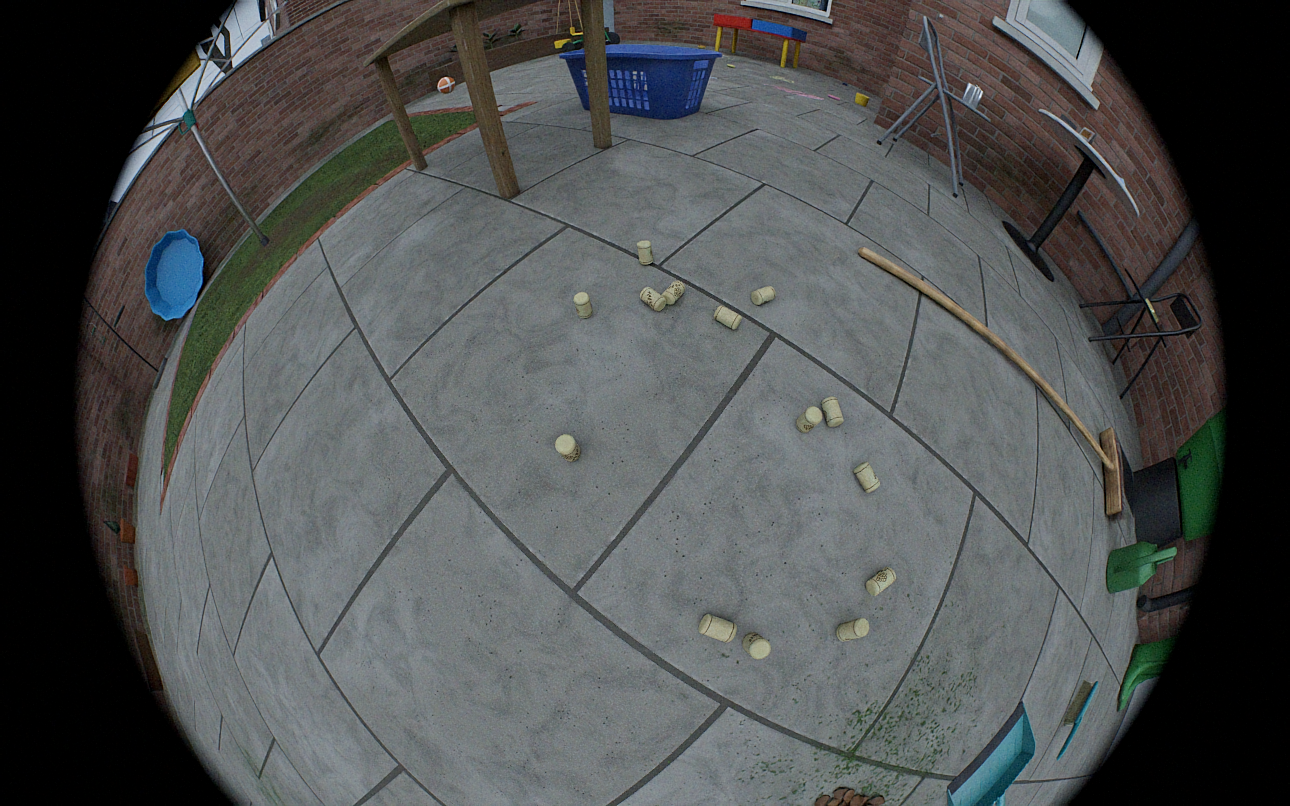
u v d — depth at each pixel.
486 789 0.193
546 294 0.518
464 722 0.244
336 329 0.511
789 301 0.514
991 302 0.568
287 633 0.240
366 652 0.265
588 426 0.420
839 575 0.334
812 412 0.387
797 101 1.235
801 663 0.289
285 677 0.192
